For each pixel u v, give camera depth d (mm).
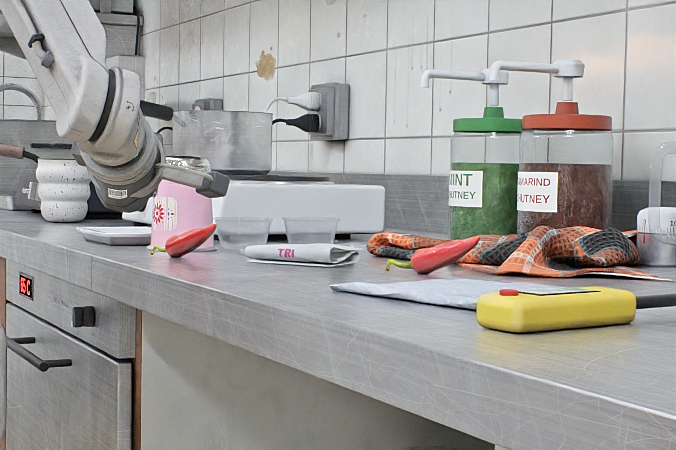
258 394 1322
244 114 1753
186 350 1279
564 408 531
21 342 1606
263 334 836
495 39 1684
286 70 2327
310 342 767
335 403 1369
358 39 2056
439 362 626
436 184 1818
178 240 1208
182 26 2869
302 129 2097
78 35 853
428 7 1847
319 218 1556
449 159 1795
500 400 576
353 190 1577
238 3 2547
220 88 2646
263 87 2429
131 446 1278
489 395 584
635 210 1415
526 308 691
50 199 1872
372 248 1297
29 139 2576
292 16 2300
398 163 1934
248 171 1765
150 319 1258
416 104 1881
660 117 1384
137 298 1100
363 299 865
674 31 1362
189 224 1308
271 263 1173
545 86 1580
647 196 1396
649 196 1393
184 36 2857
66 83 835
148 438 1264
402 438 1414
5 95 4113
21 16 844
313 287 945
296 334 786
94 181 966
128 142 876
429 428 1431
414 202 1878
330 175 2144
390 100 1956
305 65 2249
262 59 2430
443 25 1808
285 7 2329
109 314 1290
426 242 1256
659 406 487
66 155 2616
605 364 591
